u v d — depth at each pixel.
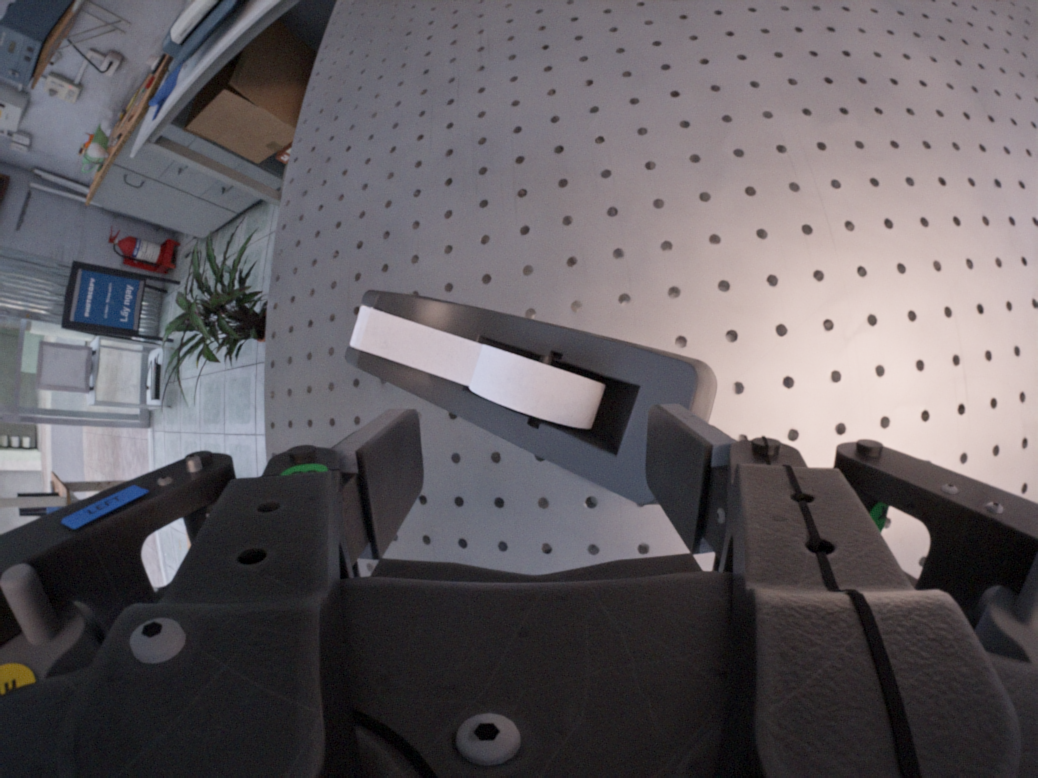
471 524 0.227
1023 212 0.117
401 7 0.312
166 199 1.359
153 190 1.261
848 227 0.172
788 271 0.178
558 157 0.229
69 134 1.020
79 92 0.839
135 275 1.728
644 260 0.206
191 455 0.052
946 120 0.138
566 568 0.205
